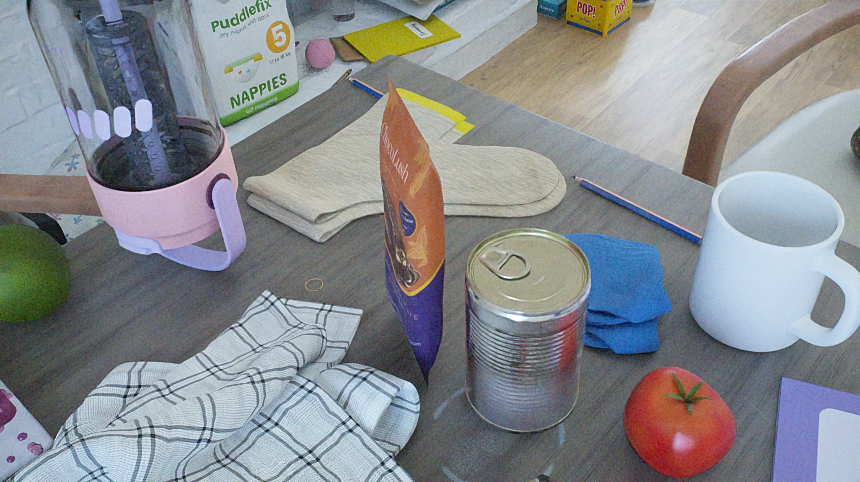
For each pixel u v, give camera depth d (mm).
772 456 523
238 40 1758
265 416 514
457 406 559
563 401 532
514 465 524
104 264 674
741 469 517
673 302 623
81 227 1578
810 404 545
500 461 526
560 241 517
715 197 561
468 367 537
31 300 590
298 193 711
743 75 1075
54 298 604
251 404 490
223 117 1831
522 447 533
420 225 480
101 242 694
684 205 705
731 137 2054
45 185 950
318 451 500
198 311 631
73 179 956
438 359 589
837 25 1179
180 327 620
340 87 862
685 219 692
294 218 694
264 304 611
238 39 1757
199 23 1691
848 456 515
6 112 1706
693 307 606
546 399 520
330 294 640
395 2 2203
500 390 518
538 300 480
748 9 2541
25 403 572
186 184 577
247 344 584
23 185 951
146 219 584
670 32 2451
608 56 2361
